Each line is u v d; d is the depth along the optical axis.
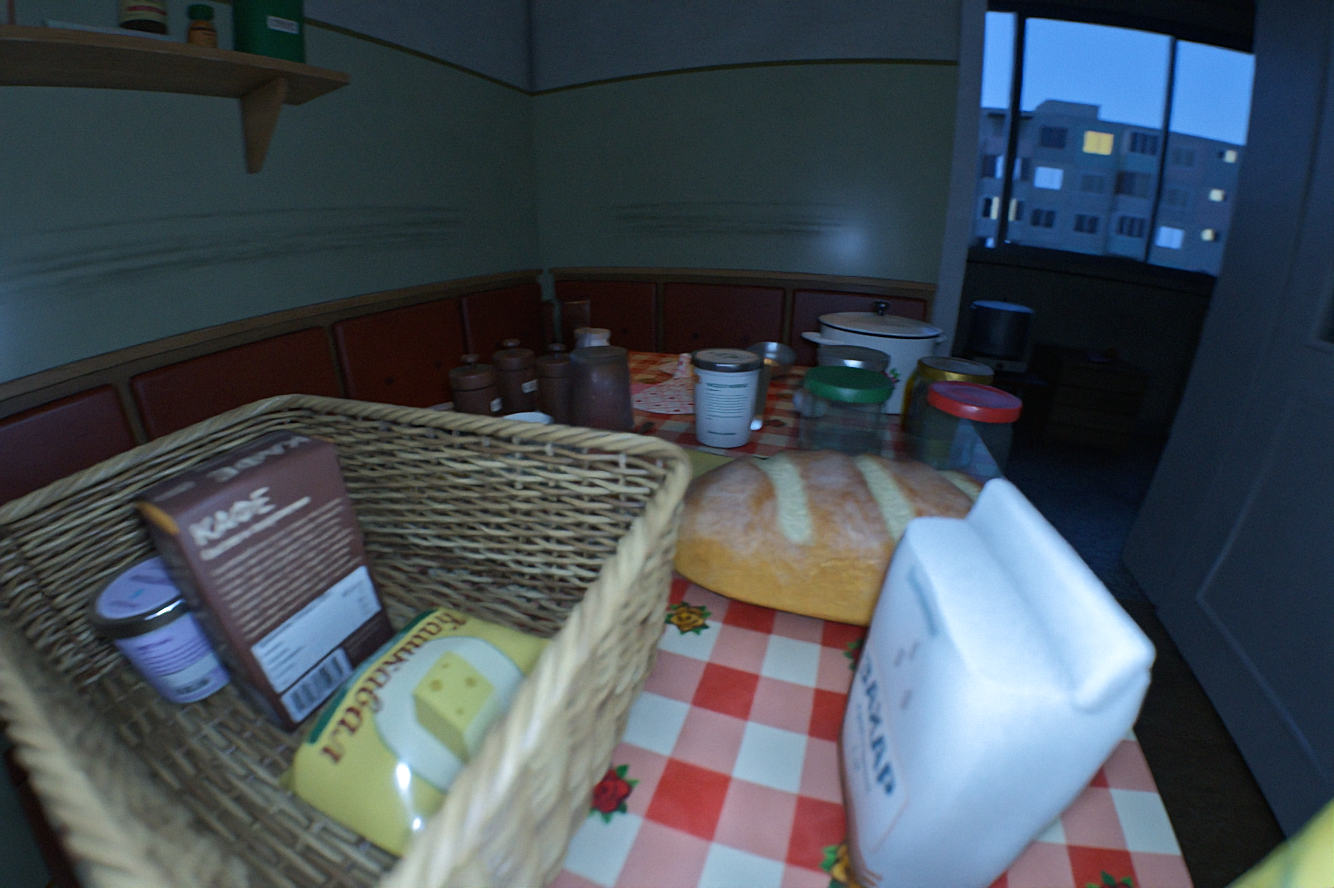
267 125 0.612
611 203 1.386
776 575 0.284
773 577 0.285
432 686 0.198
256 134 0.624
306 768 0.165
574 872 0.164
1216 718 0.809
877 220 1.154
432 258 1.119
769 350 0.857
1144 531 1.319
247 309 0.721
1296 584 0.686
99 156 0.449
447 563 0.324
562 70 1.271
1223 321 1.015
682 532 0.315
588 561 0.283
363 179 0.889
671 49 1.153
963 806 0.116
